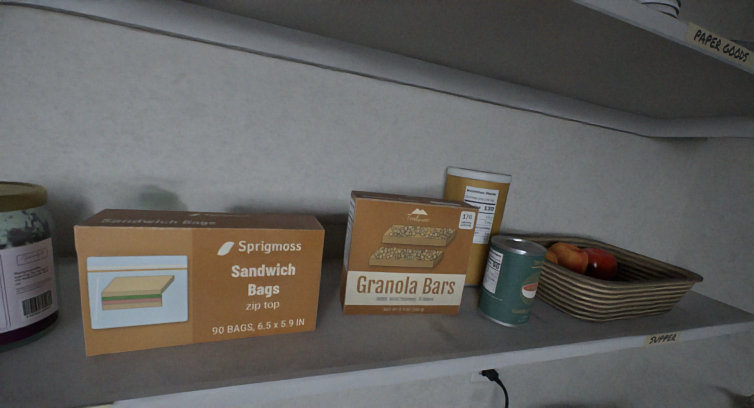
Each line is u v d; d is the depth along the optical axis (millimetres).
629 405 943
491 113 581
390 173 545
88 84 386
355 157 518
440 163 572
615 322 450
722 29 726
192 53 413
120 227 244
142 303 265
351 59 462
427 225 370
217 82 430
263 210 491
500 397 787
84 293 247
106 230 241
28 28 356
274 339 313
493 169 613
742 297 732
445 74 515
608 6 275
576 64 419
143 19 374
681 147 780
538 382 823
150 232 252
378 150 528
